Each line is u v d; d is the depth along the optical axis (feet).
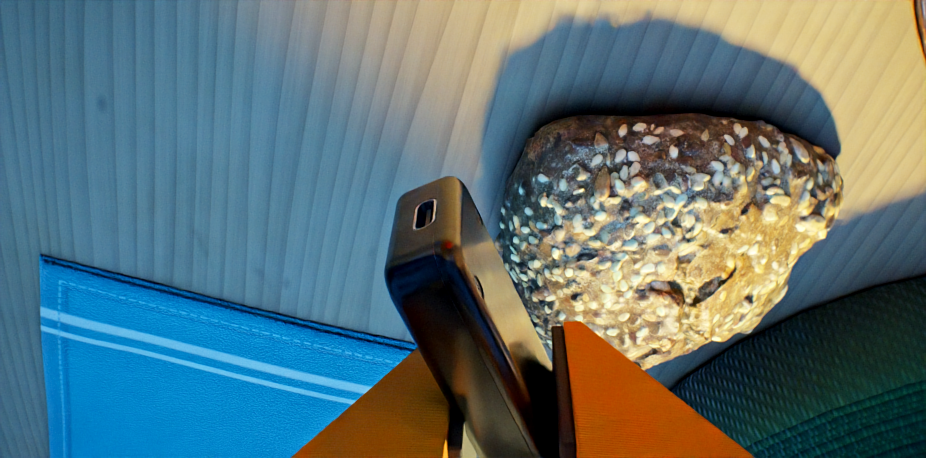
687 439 0.367
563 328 0.477
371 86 0.892
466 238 0.403
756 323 1.033
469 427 0.404
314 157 0.958
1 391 1.320
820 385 1.030
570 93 0.892
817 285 1.086
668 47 0.850
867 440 1.058
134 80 0.889
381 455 0.372
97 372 1.241
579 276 0.893
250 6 0.828
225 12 0.833
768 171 0.858
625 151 0.849
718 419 1.120
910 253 1.043
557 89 0.889
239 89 0.897
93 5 0.826
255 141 0.944
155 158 0.964
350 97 0.902
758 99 0.889
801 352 1.076
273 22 0.840
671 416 0.384
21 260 1.092
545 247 0.894
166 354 1.205
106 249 1.071
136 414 1.321
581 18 0.831
